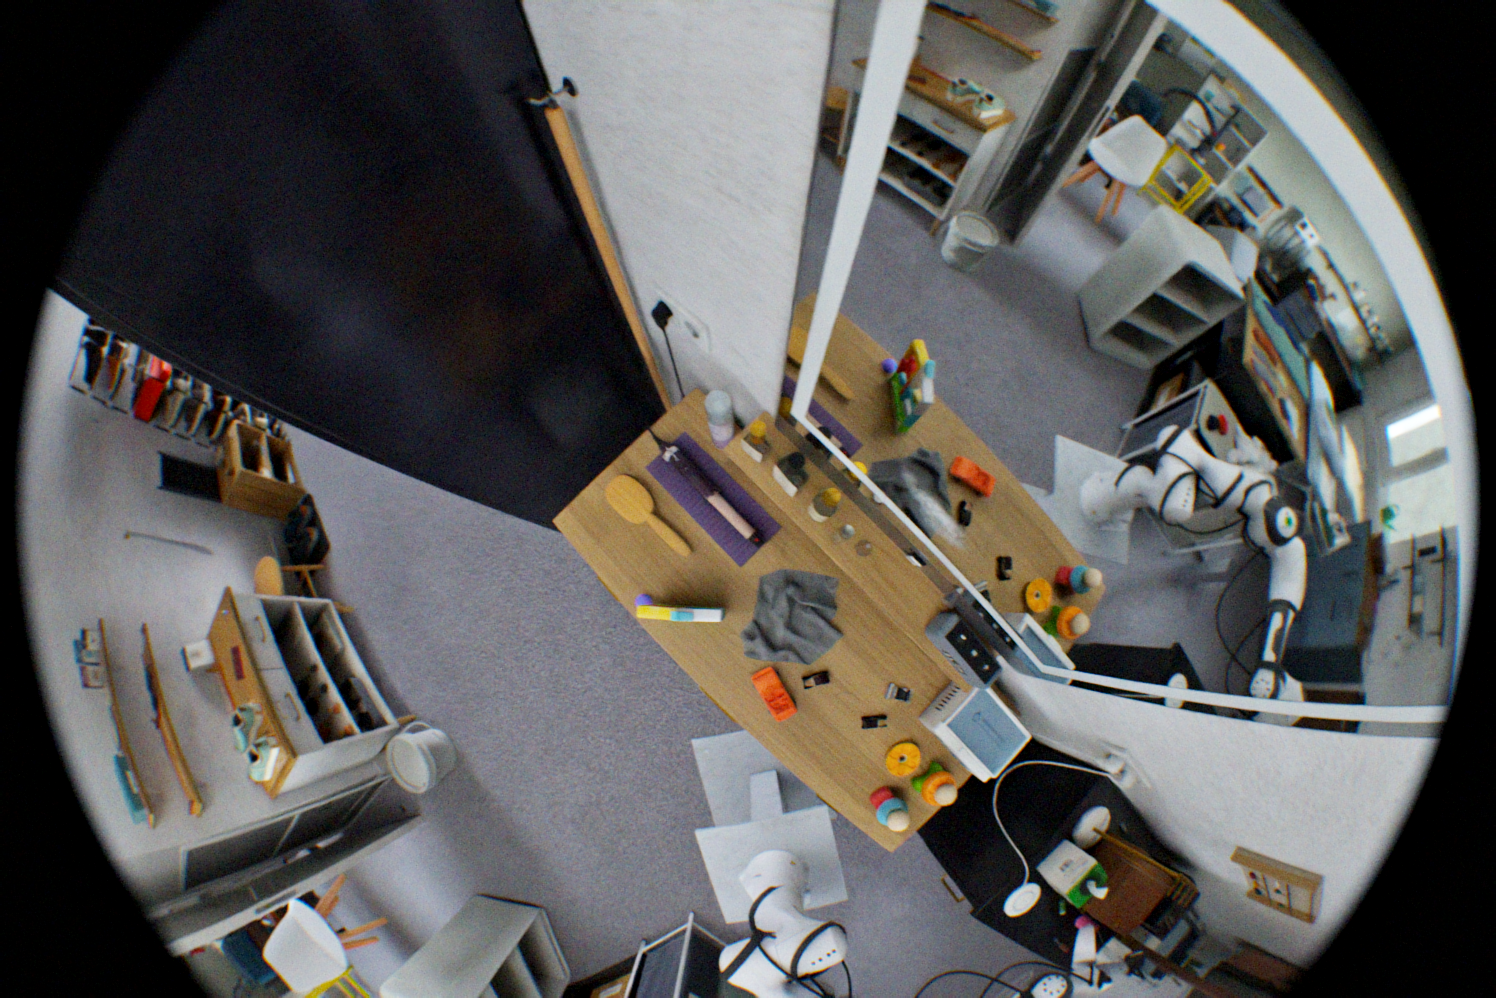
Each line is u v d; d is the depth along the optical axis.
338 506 1.702
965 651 0.644
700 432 0.971
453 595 1.623
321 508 1.700
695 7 0.188
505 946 0.969
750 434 0.691
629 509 0.907
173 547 0.794
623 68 0.293
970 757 0.719
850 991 0.522
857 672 0.866
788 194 0.323
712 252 0.500
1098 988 0.314
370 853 0.972
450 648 1.576
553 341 0.823
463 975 0.726
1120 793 0.656
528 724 1.519
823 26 0.160
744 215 0.392
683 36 0.222
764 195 0.346
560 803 1.449
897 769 0.799
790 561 0.914
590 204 0.550
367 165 0.284
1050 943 0.538
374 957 1.075
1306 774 0.131
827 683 0.862
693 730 1.528
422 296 0.501
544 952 1.205
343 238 0.328
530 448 1.039
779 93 0.231
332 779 1.049
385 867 1.293
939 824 0.963
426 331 0.553
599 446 1.322
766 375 0.682
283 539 1.647
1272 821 0.186
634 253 0.685
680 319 0.745
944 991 1.173
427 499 1.709
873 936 1.299
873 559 0.747
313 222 0.276
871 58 0.139
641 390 1.264
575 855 1.396
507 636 1.593
